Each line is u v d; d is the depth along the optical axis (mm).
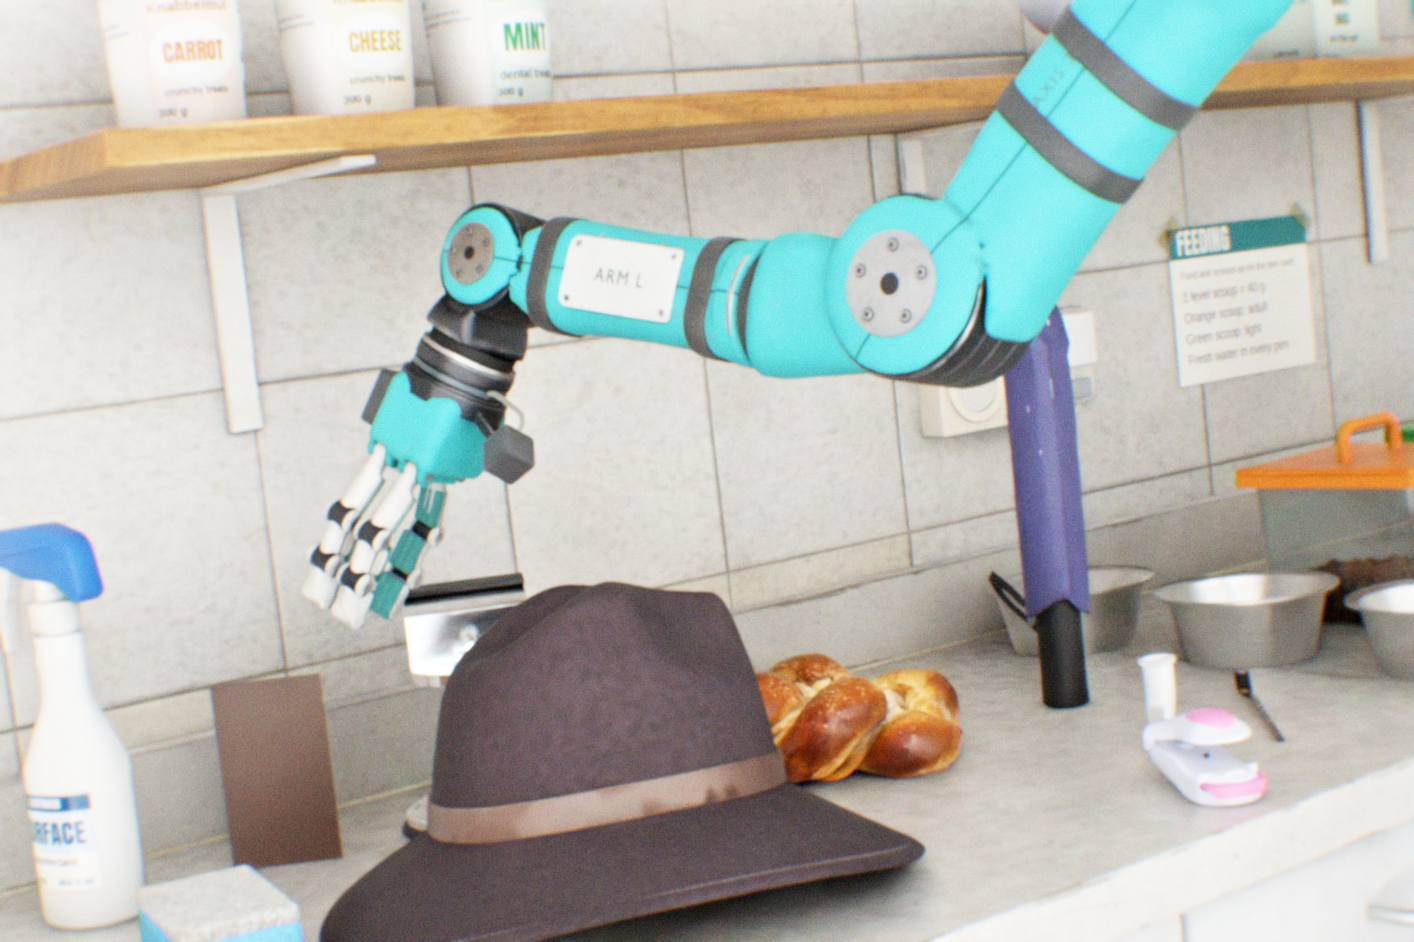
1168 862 1241
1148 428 2114
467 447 1376
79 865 1324
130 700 1508
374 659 1620
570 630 1205
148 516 1514
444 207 1650
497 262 1331
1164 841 1263
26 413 1462
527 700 1196
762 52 1829
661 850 1155
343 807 1579
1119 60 1074
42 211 1466
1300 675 1654
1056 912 1188
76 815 1321
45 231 1468
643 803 1187
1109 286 2080
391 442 1362
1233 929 1306
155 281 1515
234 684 1420
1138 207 2103
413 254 1635
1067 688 1630
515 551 1691
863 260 1152
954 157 1959
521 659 1205
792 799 1240
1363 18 2047
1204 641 1711
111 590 1499
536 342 1700
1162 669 1474
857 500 1896
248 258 1556
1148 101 1075
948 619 1934
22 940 1323
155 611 1518
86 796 1321
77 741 1325
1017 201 1107
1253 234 2200
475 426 1373
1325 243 2273
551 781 1187
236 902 1191
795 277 1193
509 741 1196
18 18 1454
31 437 1464
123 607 1504
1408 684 1583
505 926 1119
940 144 1949
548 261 1311
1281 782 1360
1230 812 1306
